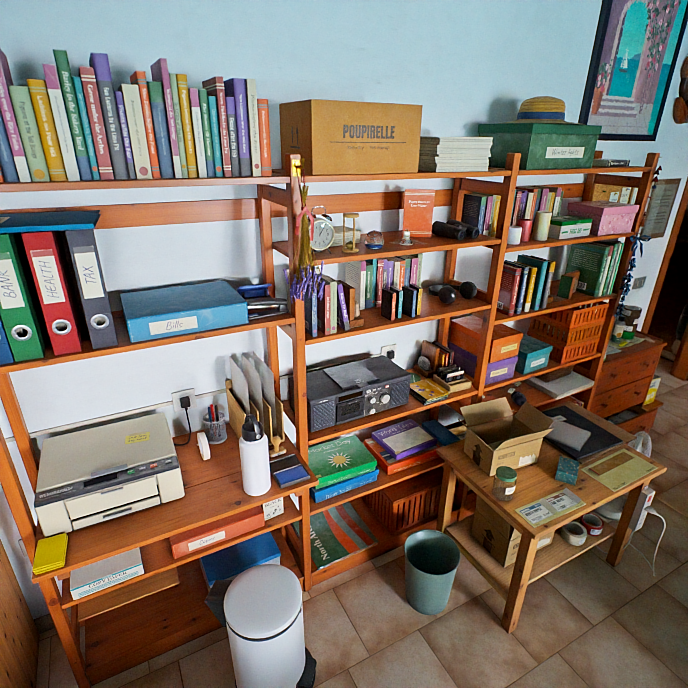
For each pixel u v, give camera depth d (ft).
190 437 5.868
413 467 6.954
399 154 4.820
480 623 6.272
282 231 5.596
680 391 12.170
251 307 4.775
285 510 6.119
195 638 5.999
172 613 5.990
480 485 5.958
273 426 5.776
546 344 7.444
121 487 4.465
